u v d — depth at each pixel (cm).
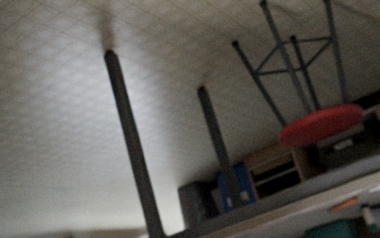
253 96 270.5
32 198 333.3
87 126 245.9
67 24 163.0
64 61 183.7
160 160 333.3
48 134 241.8
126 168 328.9
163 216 523.5
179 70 216.6
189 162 357.5
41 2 149.1
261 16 192.9
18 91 194.9
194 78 228.4
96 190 358.5
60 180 313.9
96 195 371.2
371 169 131.6
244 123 309.5
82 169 305.7
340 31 224.8
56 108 217.9
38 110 214.9
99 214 432.4
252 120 308.3
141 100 234.8
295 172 361.5
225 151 228.9
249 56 222.9
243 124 310.8
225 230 143.9
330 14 189.9
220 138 230.2
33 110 213.6
